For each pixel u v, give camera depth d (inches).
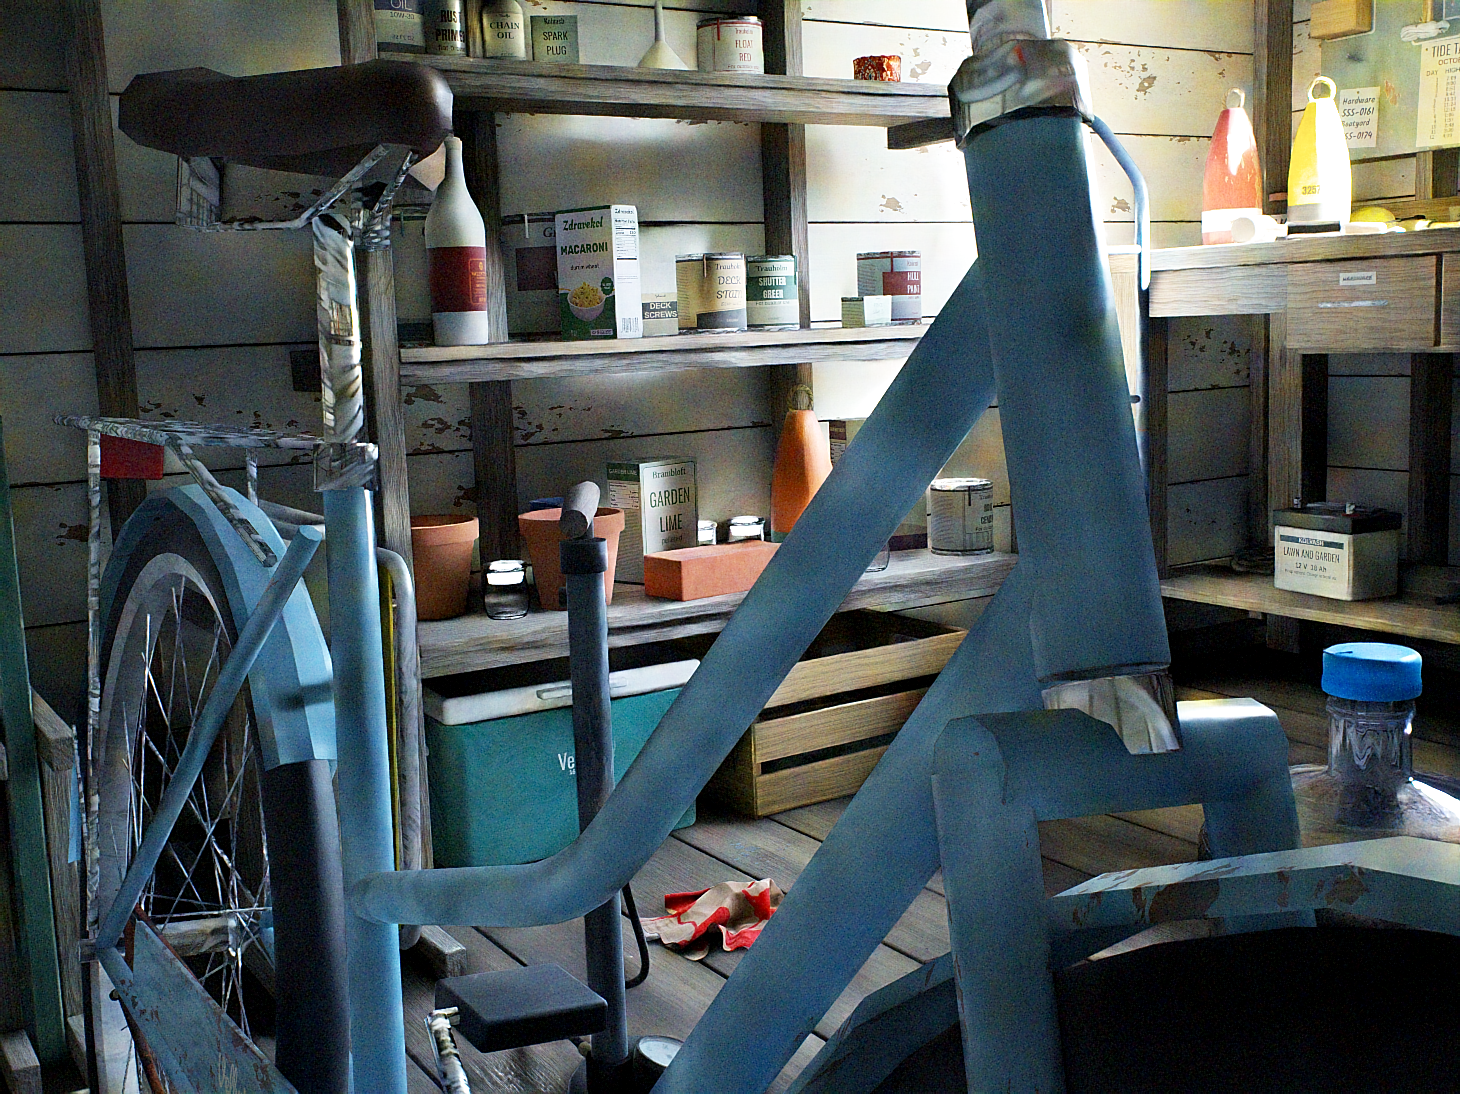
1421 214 126.22
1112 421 15.91
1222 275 116.65
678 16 108.84
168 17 91.23
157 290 92.36
